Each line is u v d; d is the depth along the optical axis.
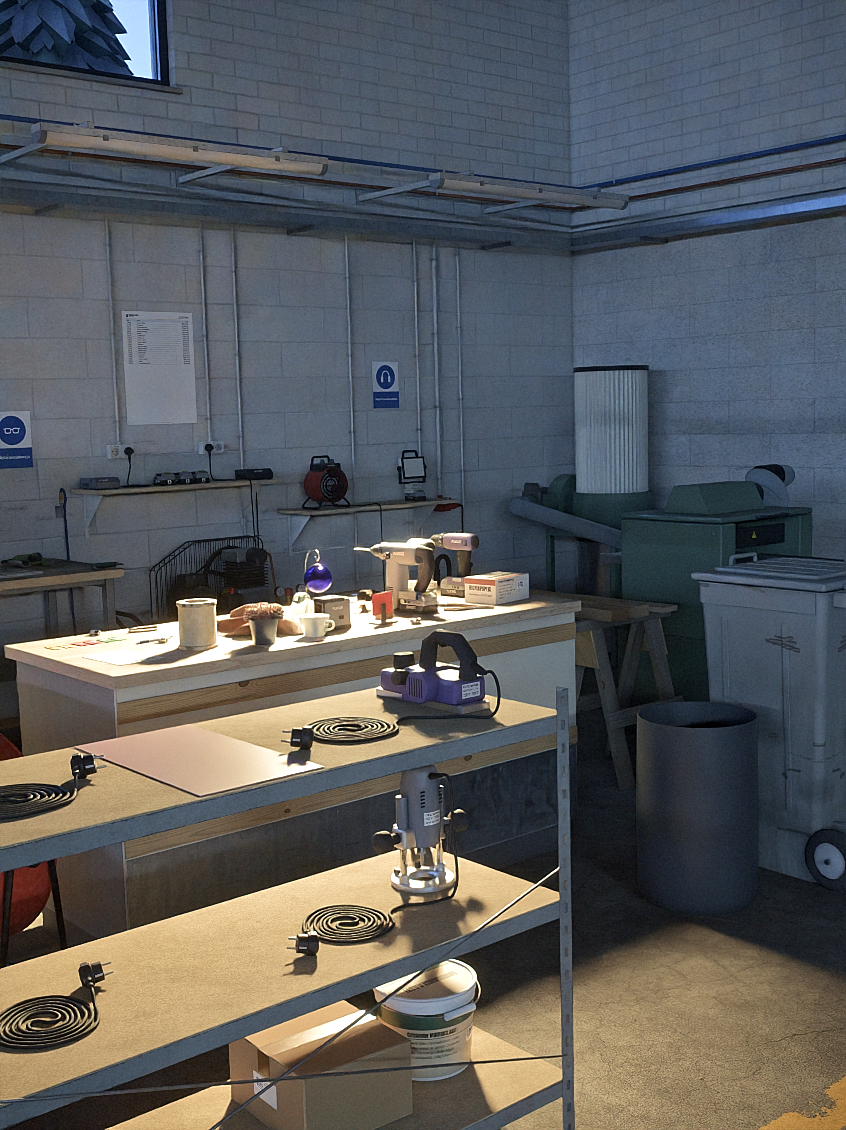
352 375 7.892
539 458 8.952
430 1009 2.834
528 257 8.753
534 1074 2.884
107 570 6.111
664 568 6.268
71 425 6.766
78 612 6.865
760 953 3.850
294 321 7.598
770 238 7.810
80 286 6.744
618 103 8.579
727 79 7.931
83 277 6.751
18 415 6.577
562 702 2.798
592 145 8.779
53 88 6.578
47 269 6.625
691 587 6.157
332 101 7.659
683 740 4.079
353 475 7.929
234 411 7.383
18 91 6.465
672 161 8.296
